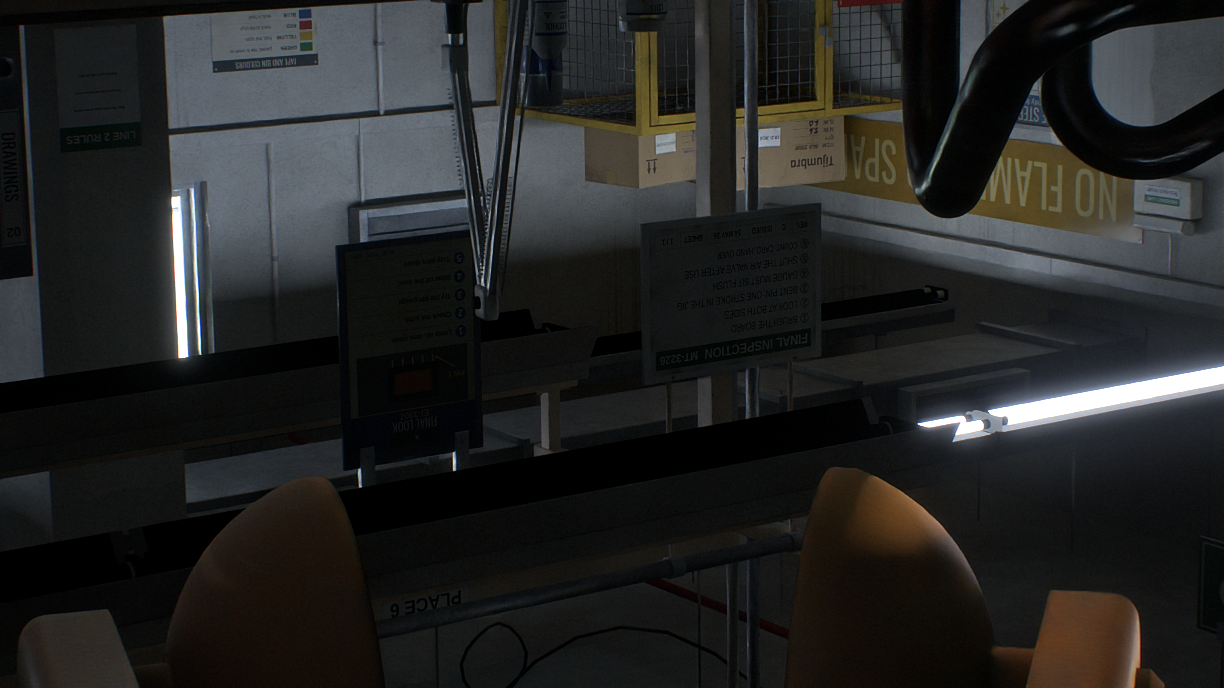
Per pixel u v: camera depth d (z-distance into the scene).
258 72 9.431
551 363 4.495
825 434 3.809
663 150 9.629
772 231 3.808
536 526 3.399
